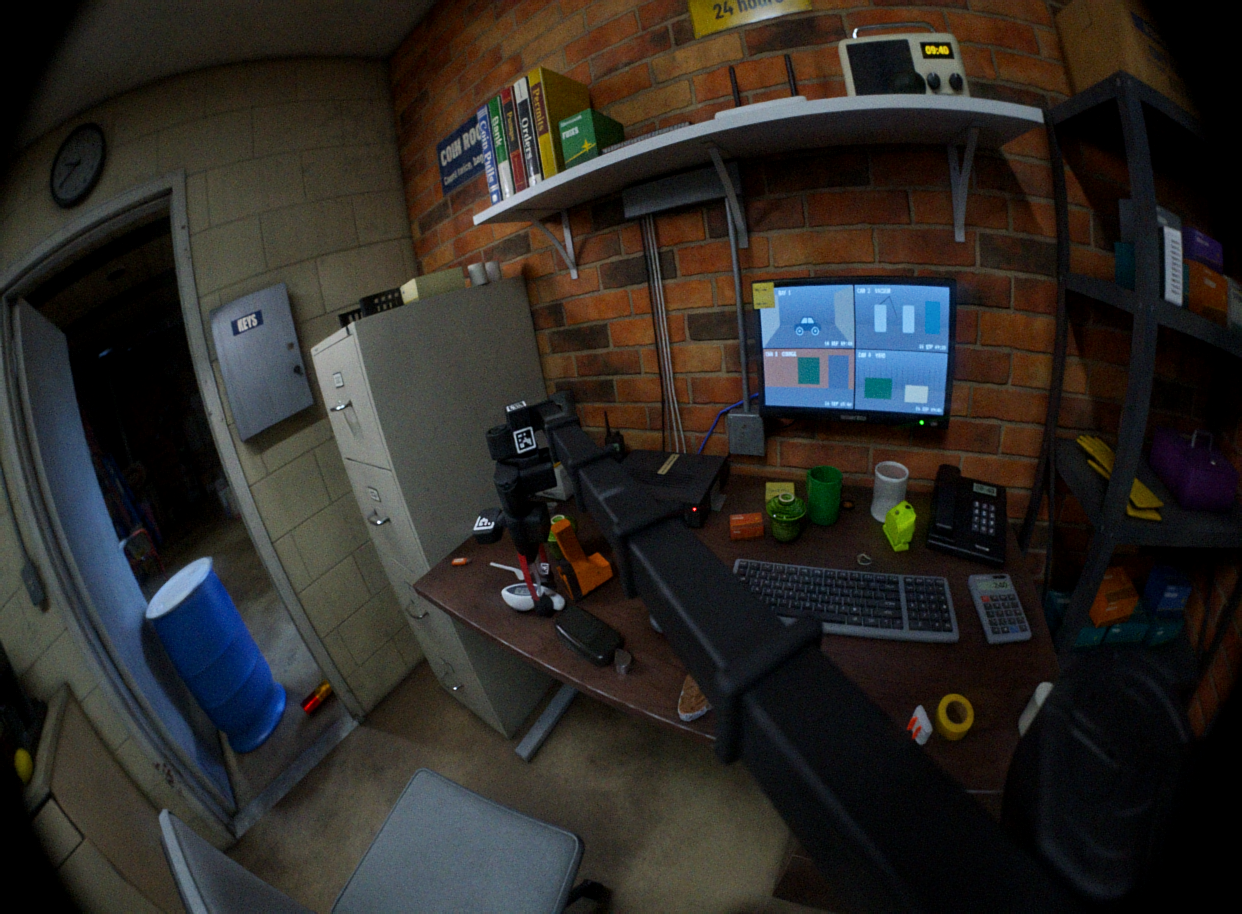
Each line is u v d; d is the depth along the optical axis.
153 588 2.566
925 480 0.794
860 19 0.487
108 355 3.229
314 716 1.366
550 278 1.199
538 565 0.724
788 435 0.972
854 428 0.865
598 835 0.941
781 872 0.623
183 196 0.637
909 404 0.699
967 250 0.568
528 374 1.297
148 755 0.497
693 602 0.202
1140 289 0.172
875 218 0.668
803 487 0.955
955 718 0.357
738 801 0.948
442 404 1.019
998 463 0.661
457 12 0.952
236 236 0.861
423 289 0.970
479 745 1.264
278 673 1.598
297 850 0.794
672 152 0.680
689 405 1.104
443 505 1.039
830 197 0.707
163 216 2.030
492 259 1.299
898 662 0.474
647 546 0.252
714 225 0.878
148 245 2.176
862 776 0.100
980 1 0.287
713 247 0.901
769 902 0.667
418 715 1.396
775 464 1.021
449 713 1.401
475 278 1.083
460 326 1.048
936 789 0.083
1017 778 0.078
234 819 0.801
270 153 0.892
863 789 0.096
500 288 1.161
